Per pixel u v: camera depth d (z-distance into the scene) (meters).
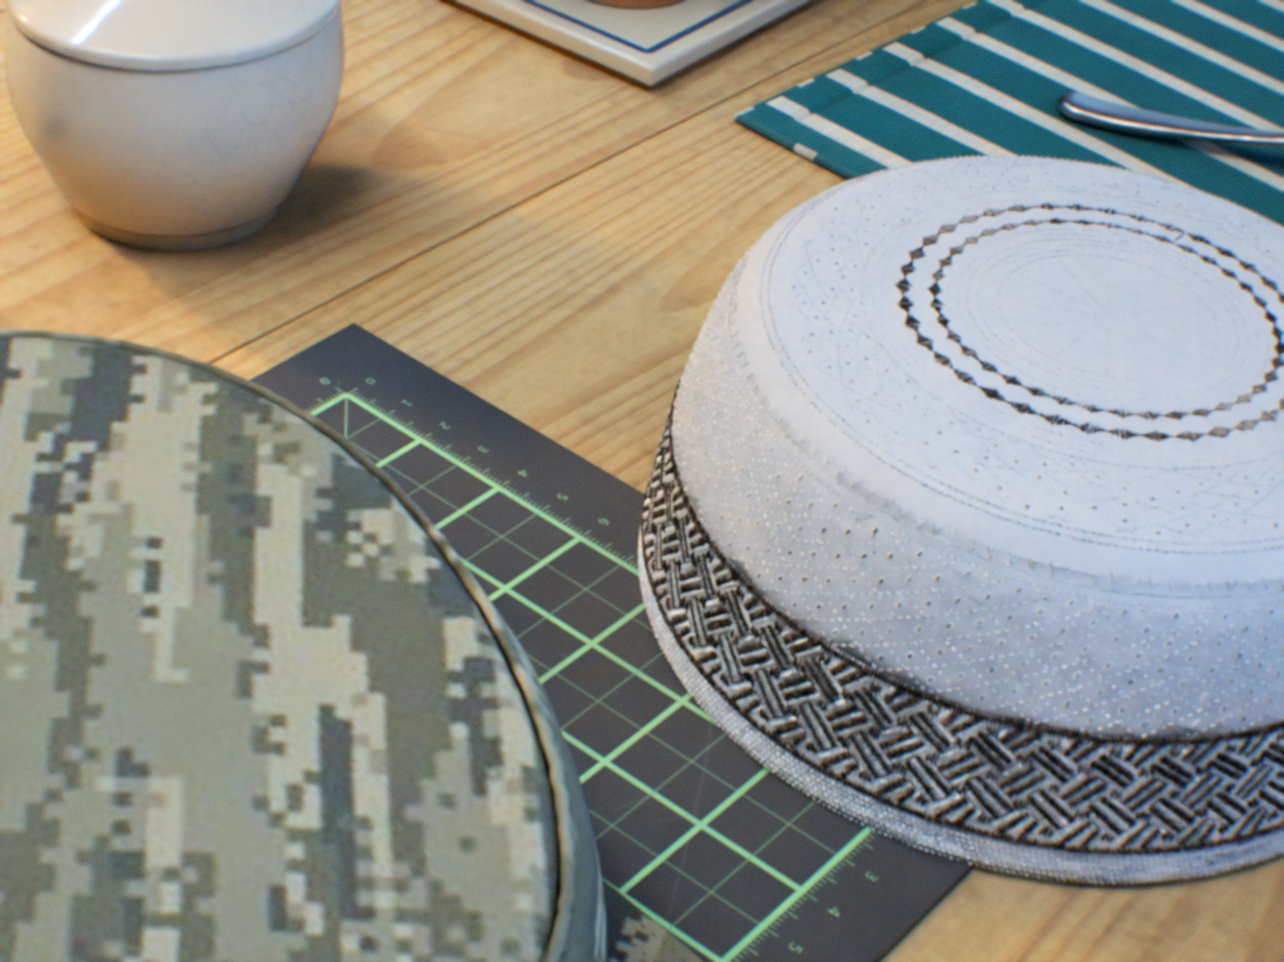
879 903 0.441
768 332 0.465
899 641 0.435
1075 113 0.698
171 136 0.562
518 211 0.634
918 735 0.441
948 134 0.687
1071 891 0.450
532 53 0.709
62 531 0.362
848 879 0.445
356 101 0.675
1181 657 0.423
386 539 0.372
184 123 0.561
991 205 0.509
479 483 0.533
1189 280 0.490
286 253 0.607
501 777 0.340
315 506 0.376
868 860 0.450
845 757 0.451
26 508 0.366
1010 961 0.434
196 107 0.559
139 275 0.592
